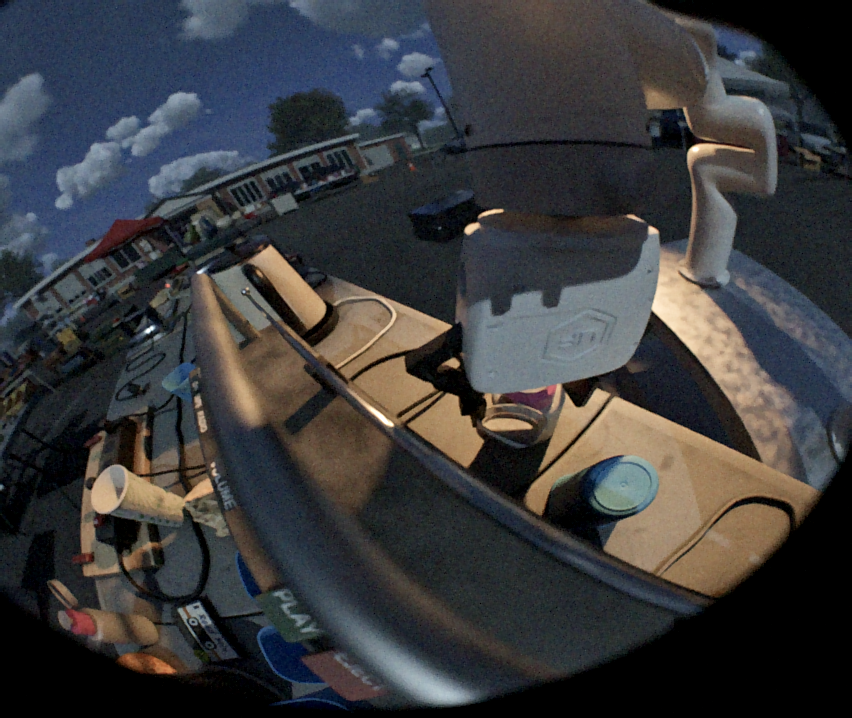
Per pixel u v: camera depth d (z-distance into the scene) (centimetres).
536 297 9.7
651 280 9.0
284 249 451.5
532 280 9.4
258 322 46.3
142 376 62.4
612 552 8.1
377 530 6.5
